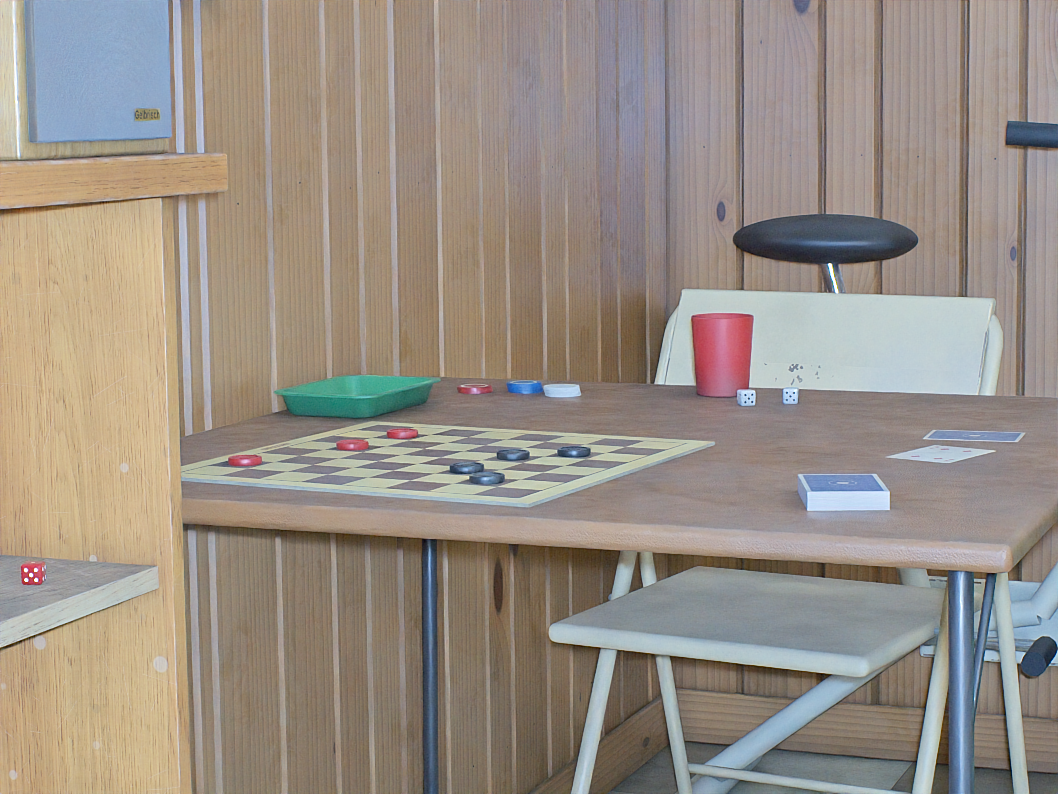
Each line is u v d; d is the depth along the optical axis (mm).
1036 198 3501
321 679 2625
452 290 2931
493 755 3110
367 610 2740
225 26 2370
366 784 2744
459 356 2958
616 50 3480
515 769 3188
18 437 1846
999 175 3518
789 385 2868
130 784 1845
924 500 1834
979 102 3516
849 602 2786
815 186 3624
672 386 2605
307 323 2564
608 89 3445
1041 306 3517
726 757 3442
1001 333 2770
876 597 2813
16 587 1732
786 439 2180
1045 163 3490
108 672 1840
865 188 3596
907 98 3555
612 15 3451
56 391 1827
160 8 1742
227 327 2395
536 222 3192
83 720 1854
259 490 1923
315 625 2606
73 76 1623
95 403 1815
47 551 1848
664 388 2587
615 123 3479
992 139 3515
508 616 3144
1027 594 3315
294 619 2558
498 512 1804
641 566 2998
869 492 1792
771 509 1802
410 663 2848
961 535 1683
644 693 3694
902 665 3662
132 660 1830
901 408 2392
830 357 2854
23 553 1857
